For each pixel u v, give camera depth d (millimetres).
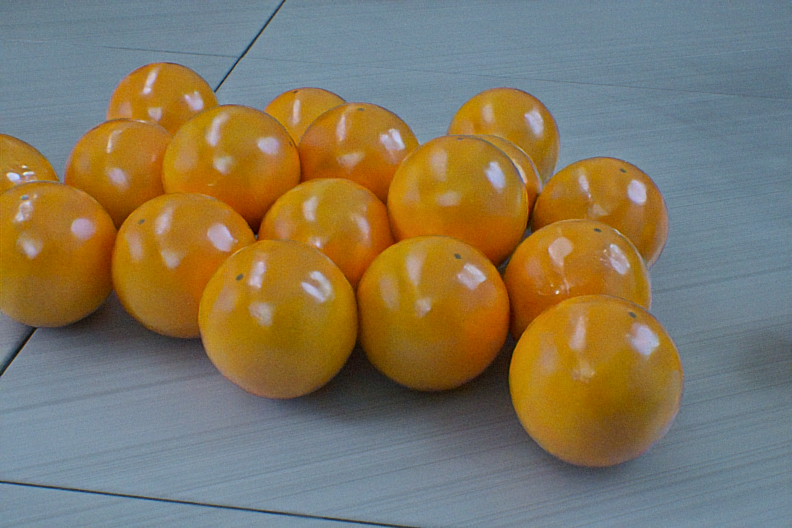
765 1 1261
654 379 480
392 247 553
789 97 985
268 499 495
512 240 590
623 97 965
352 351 550
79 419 540
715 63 1060
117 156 644
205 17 1127
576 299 507
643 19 1180
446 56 1049
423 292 524
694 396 576
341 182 601
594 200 615
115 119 669
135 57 1011
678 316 646
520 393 500
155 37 1064
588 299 504
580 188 621
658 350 485
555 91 972
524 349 502
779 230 749
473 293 529
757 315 651
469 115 723
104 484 500
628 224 614
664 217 630
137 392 562
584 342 481
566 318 493
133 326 615
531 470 519
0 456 514
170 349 597
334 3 1190
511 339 618
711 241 731
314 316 516
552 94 965
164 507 487
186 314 567
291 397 538
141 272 560
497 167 582
